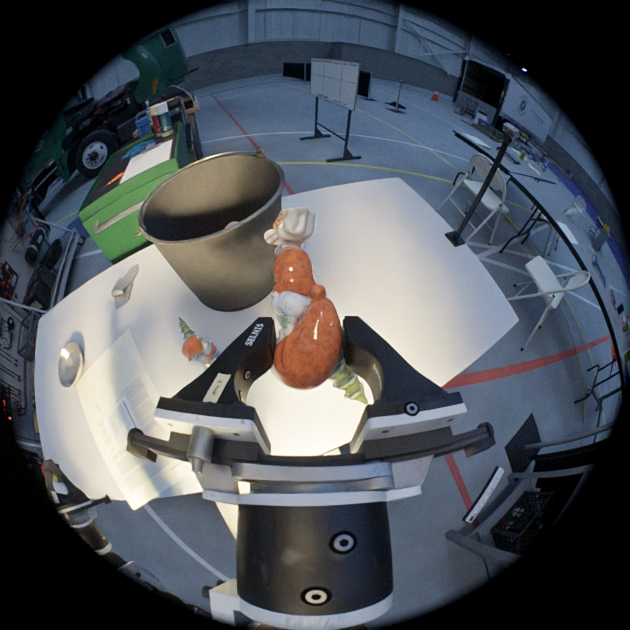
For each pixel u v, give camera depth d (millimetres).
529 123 5236
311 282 158
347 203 763
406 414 78
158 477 362
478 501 816
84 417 391
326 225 705
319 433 441
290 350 127
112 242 708
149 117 1190
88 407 408
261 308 567
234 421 76
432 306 584
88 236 1788
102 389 440
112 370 468
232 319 552
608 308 662
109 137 2209
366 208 755
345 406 468
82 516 91
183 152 820
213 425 74
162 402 79
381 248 669
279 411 460
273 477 61
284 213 151
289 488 63
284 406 465
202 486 70
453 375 498
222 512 532
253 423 77
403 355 521
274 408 462
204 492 67
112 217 577
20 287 823
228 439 82
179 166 640
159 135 813
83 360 468
